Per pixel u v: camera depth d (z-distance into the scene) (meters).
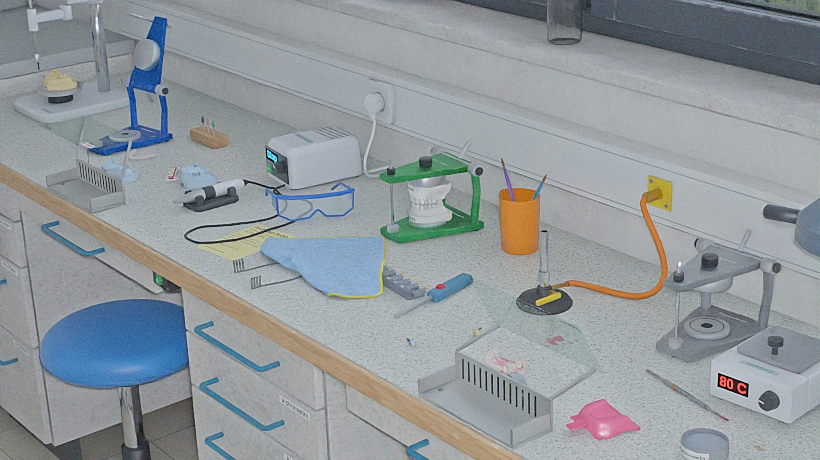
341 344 2.204
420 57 2.827
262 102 3.344
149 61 3.142
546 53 2.502
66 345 2.929
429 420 2.007
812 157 2.138
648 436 1.913
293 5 3.137
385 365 2.133
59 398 3.366
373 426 2.406
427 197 2.584
